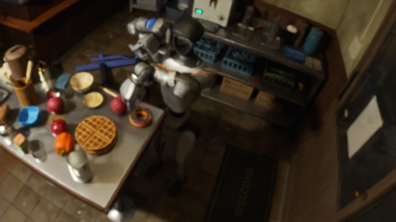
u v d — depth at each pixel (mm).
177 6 2864
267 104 2372
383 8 1123
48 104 1020
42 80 1178
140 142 1043
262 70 2296
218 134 2300
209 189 1913
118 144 1019
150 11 3740
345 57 1592
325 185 1324
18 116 1019
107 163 950
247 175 2036
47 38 2413
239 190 1932
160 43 1085
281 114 2394
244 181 1994
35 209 1546
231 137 2297
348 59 1526
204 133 2286
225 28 2051
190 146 1397
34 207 1556
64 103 1119
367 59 1263
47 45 2456
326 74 1923
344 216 965
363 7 1430
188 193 1868
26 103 1030
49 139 973
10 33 2315
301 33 1958
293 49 1964
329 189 1233
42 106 1084
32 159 893
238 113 2515
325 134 1615
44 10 2200
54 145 959
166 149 2112
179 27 978
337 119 1516
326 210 1180
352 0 1680
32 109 1029
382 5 1140
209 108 2505
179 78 932
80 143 946
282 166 2145
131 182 1857
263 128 2425
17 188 1616
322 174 1427
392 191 756
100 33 3162
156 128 1109
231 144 2242
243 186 1961
